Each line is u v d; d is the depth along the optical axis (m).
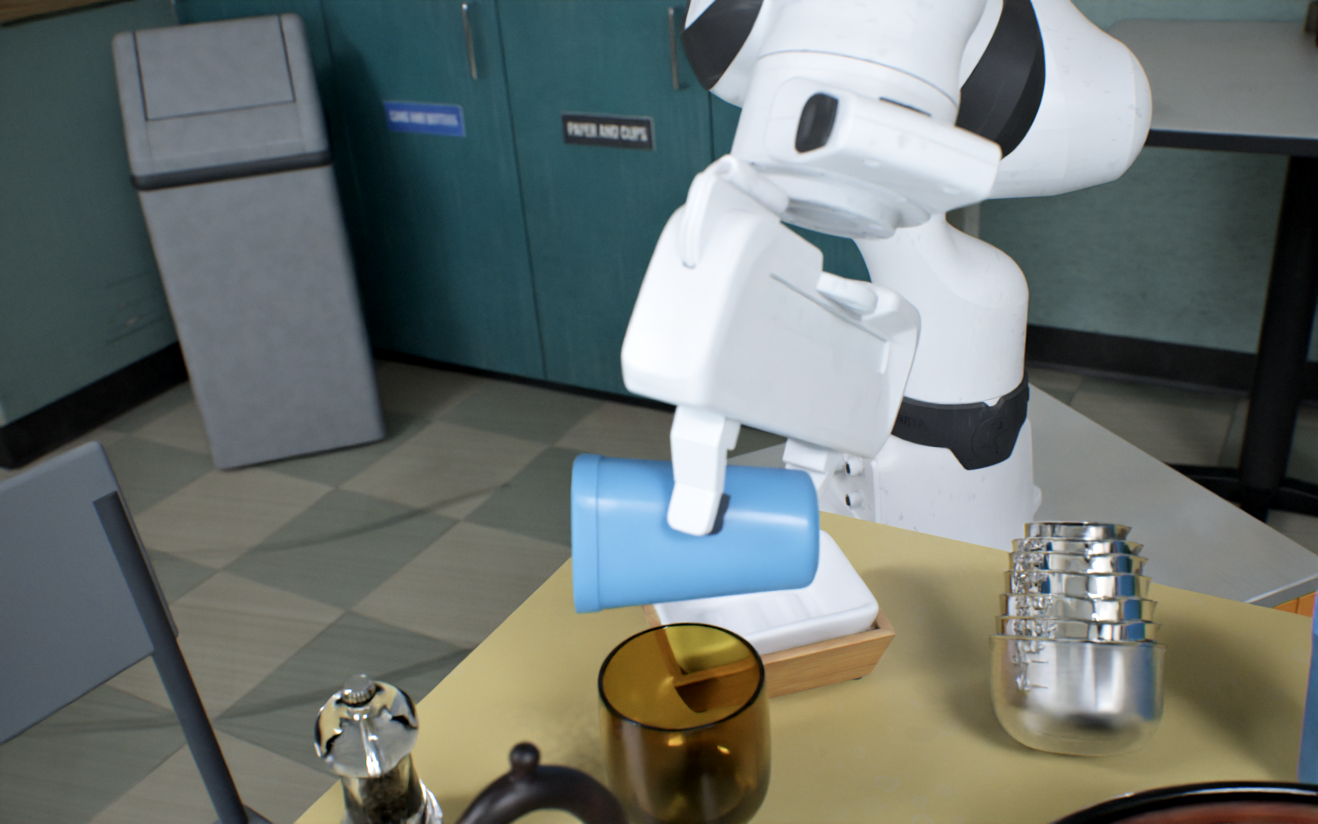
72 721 1.842
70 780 1.729
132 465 2.565
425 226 2.613
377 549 2.210
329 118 2.571
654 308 0.433
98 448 0.880
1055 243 2.541
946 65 0.488
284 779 1.701
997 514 0.938
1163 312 2.496
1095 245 2.503
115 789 1.706
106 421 2.754
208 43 2.278
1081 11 2.321
